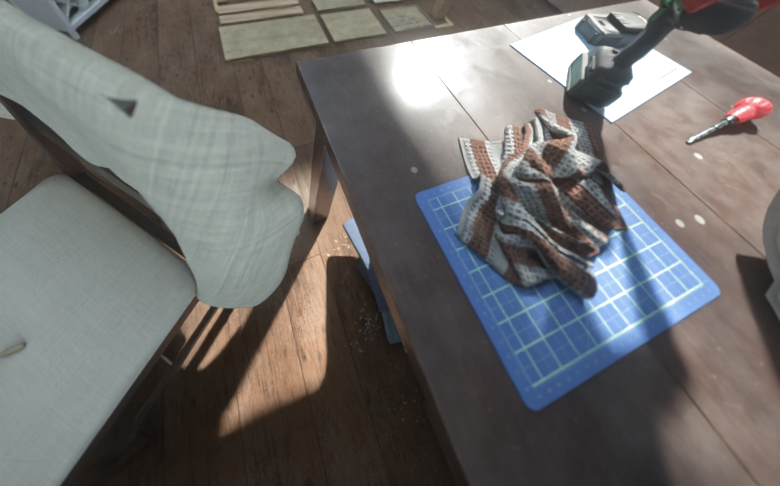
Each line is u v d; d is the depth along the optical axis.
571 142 0.382
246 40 1.610
